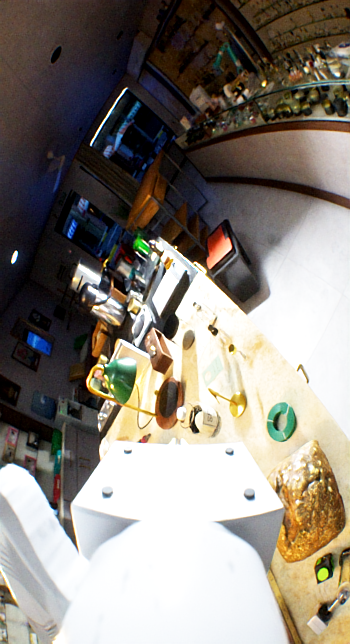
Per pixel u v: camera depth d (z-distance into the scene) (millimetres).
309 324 1108
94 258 5266
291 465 259
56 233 4619
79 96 2023
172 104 3264
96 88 2411
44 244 4614
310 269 1183
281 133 1021
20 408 2425
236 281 1498
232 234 1403
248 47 1053
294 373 365
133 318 1206
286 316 1286
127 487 84
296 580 186
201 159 2467
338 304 940
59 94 1464
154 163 2238
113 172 3872
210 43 1552
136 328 1062
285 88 679
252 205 1919
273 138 1138
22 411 2423
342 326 888
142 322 1022
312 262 1177
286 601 175
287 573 208
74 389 3144
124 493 80
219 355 570
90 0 561
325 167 885
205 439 512
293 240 1370
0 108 720
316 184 1105
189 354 683
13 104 841
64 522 1515
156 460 110
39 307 4360
